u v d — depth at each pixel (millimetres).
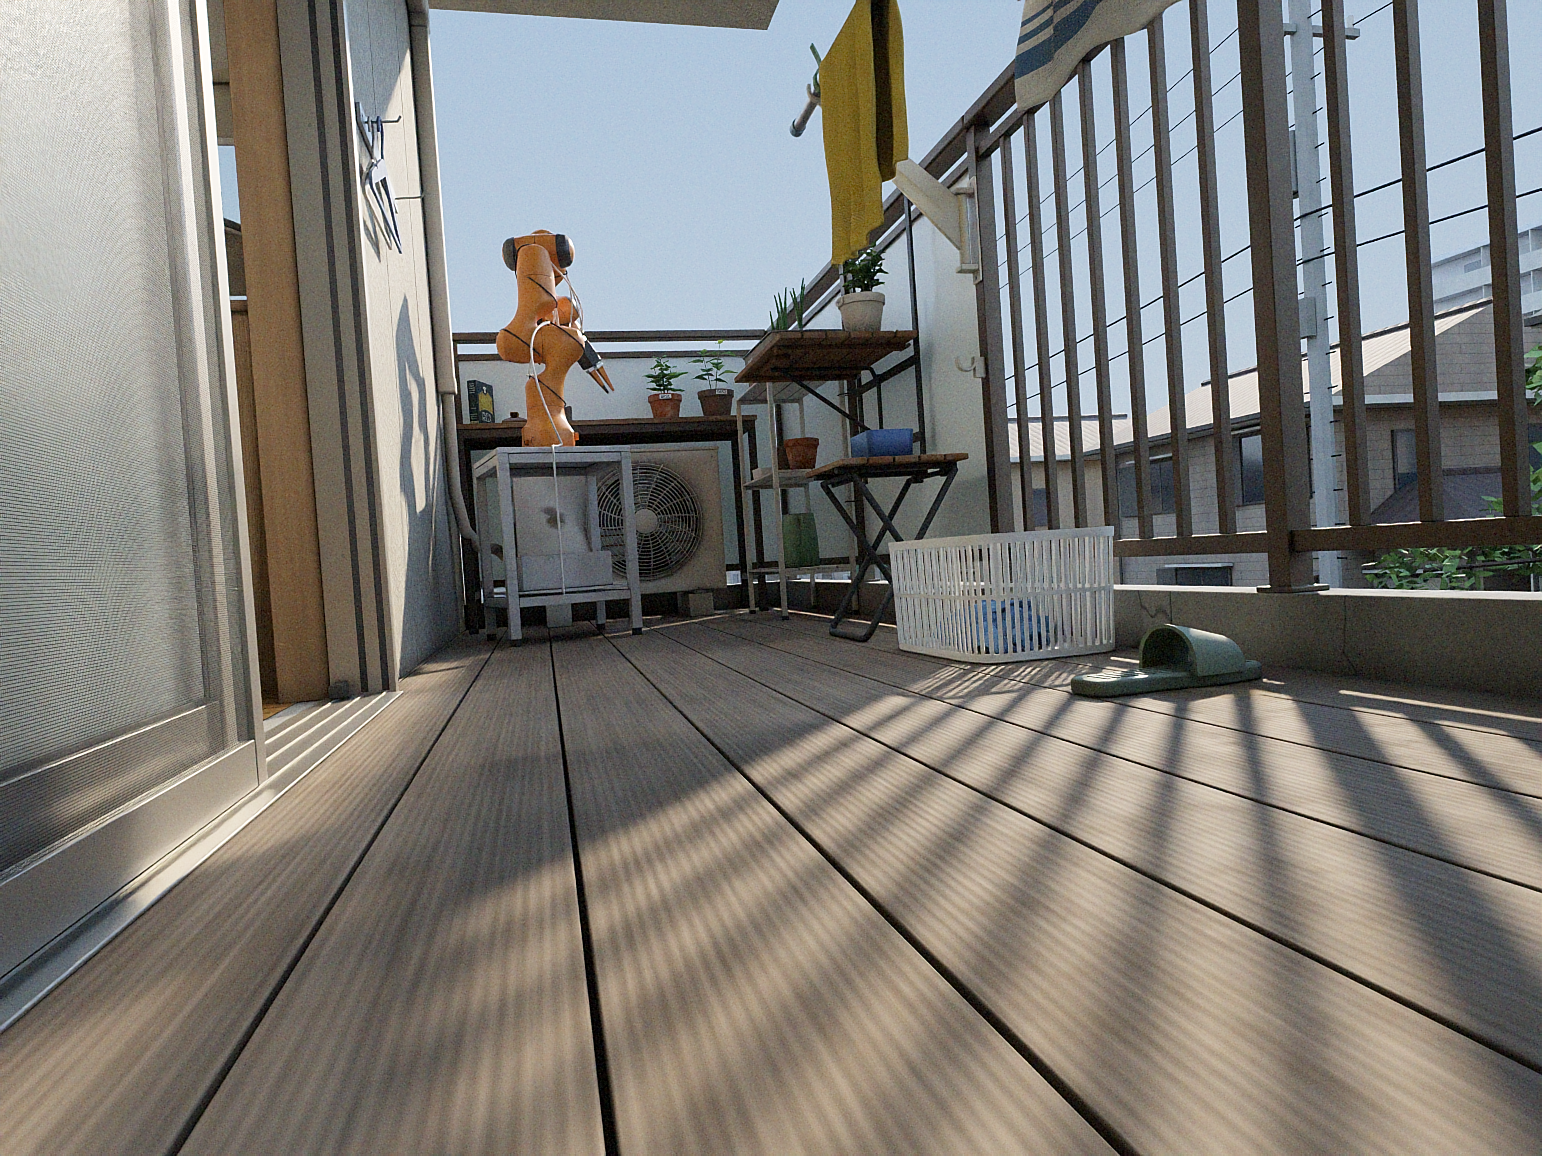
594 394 3879
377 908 581
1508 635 1011
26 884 511
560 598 2712
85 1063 409
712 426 3596
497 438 3661
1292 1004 390
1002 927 488
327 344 1688
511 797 849
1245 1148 301
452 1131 340
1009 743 934
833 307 3220
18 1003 466
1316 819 633
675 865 625
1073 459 1844
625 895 574
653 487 3640
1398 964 418
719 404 3747
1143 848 595
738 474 3954
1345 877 524
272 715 1539
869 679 1475
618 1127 336
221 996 468
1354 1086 330
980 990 420
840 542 3330
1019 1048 377
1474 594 1089
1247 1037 367
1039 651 1565
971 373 2255
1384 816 626
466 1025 420
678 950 486
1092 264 1737
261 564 1937
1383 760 771
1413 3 1102
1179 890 526
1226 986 409
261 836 772
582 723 1236
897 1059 368
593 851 668
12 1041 435
